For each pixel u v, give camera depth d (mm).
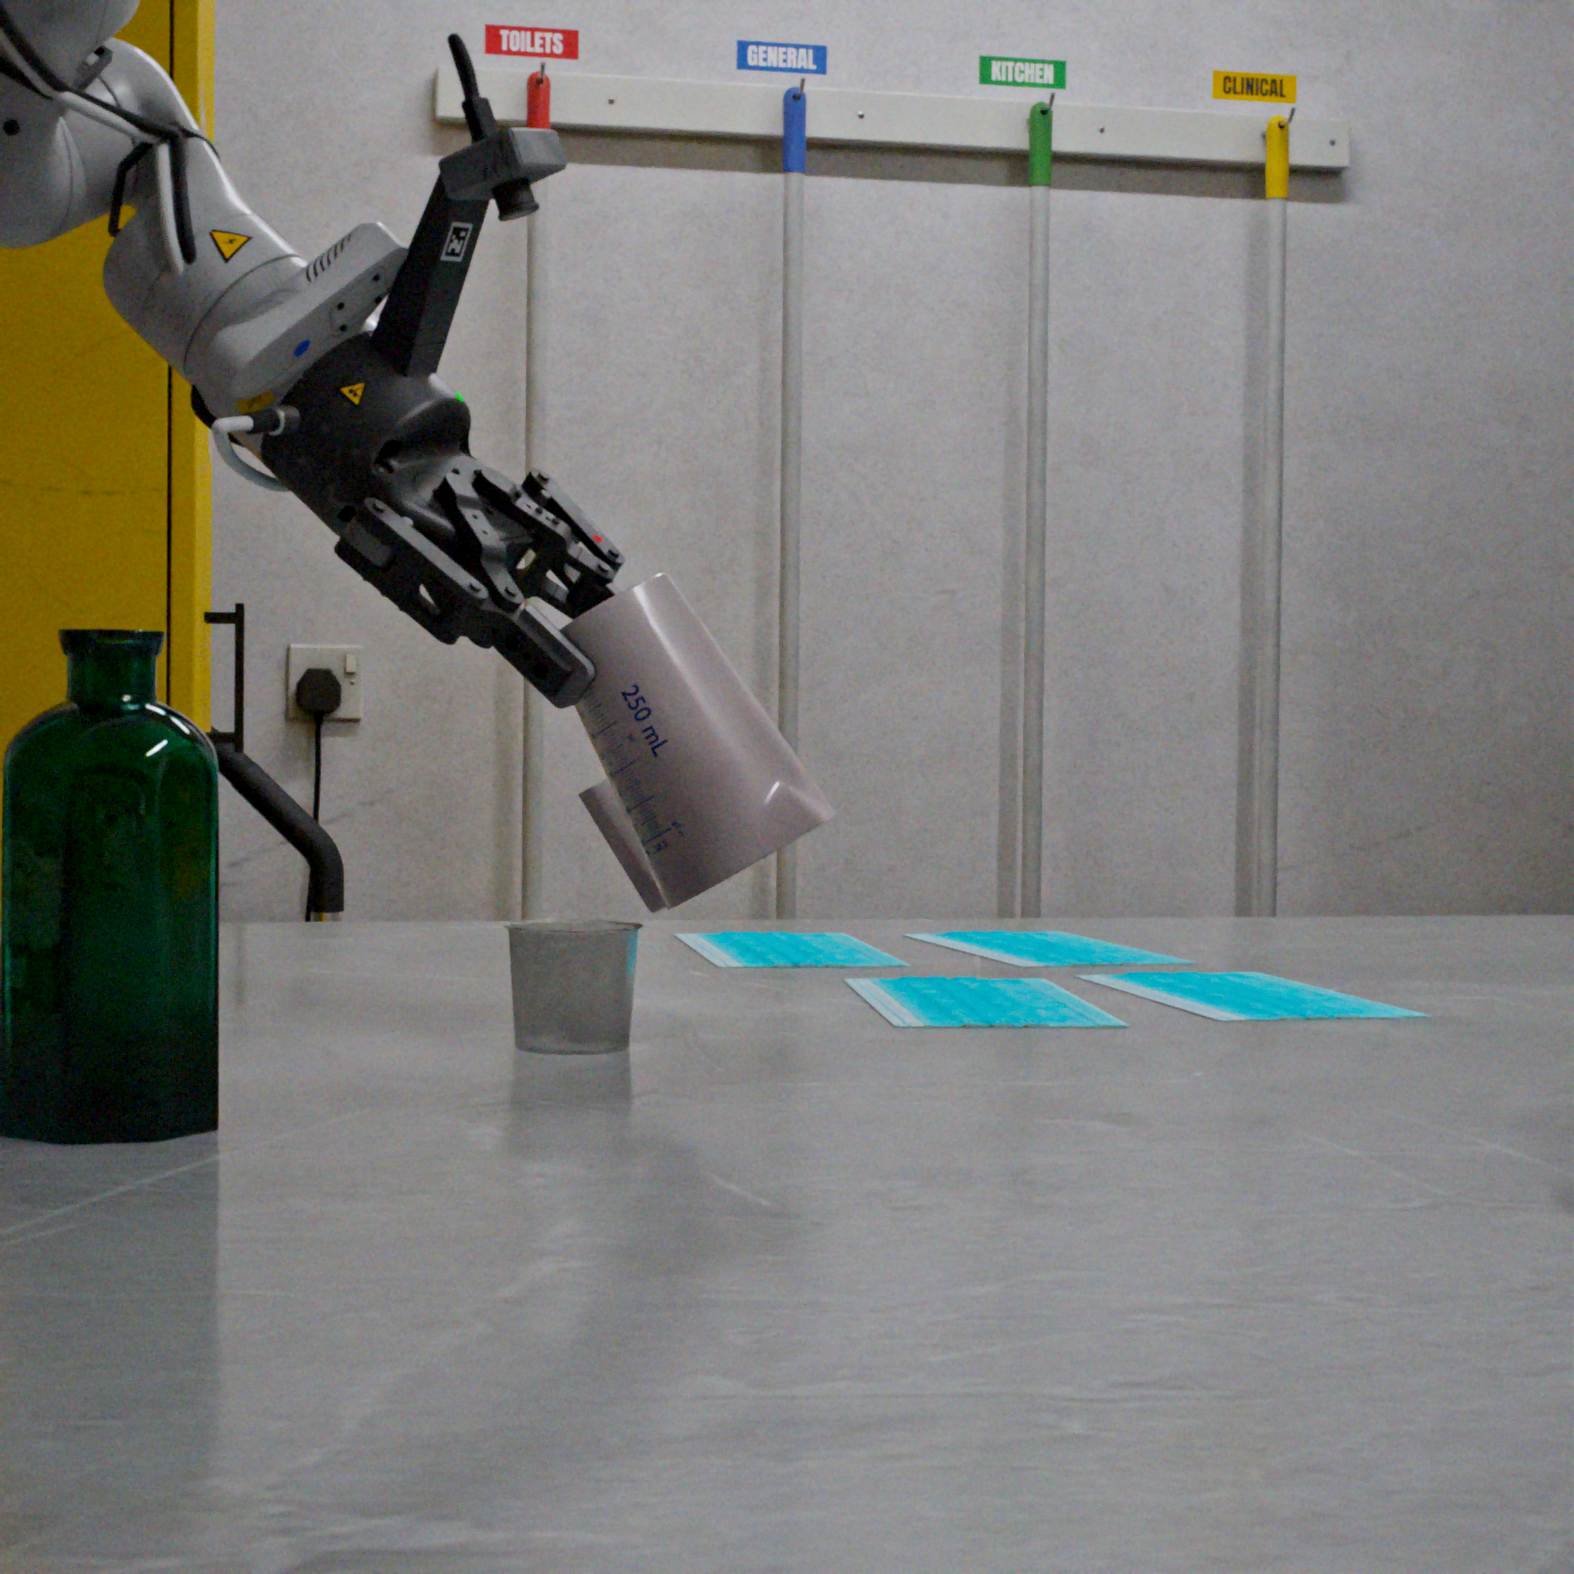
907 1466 451
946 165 3172
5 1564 395
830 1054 971
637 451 3109
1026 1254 625
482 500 1052
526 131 997
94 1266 599
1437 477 3313
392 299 1030
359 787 3057
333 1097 853
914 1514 424
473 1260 610
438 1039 999
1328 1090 896
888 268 3162
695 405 3121
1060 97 3198
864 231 3155
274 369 1007
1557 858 3363
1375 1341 544
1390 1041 1028
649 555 3116
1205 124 3201
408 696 3065
